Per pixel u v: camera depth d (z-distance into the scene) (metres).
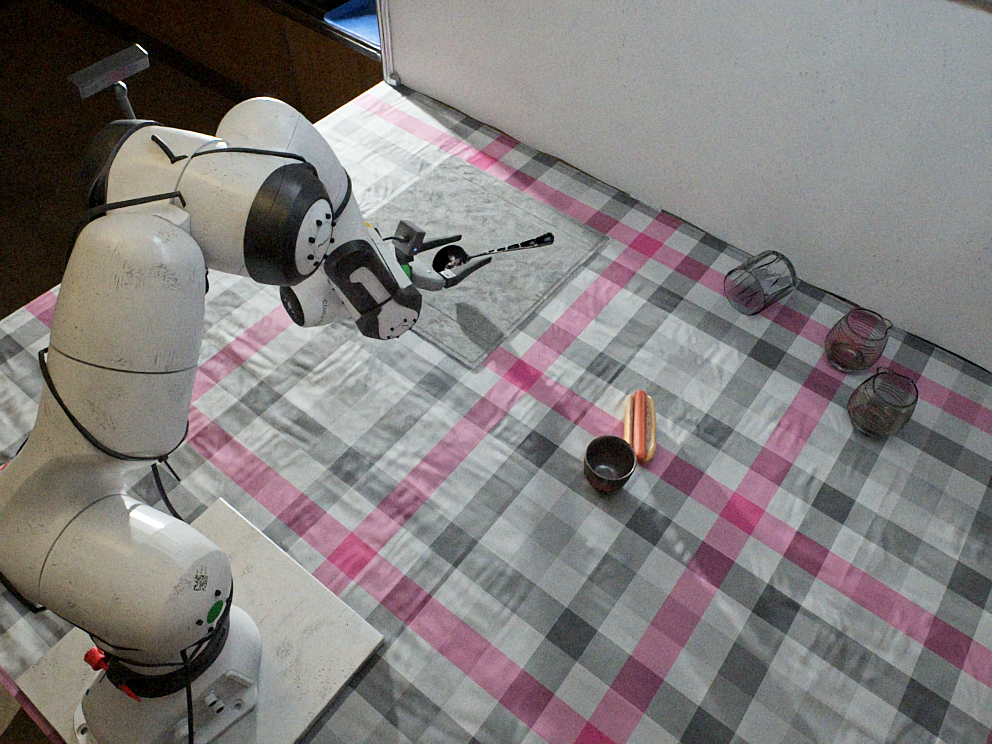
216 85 3.210
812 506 1.084
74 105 3.132
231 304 1.286
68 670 0.899
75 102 3.145
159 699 0.790
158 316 0.551
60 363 0.550
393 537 1.034
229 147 0.620
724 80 1.215
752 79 1.184
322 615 0.949
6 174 2.850
